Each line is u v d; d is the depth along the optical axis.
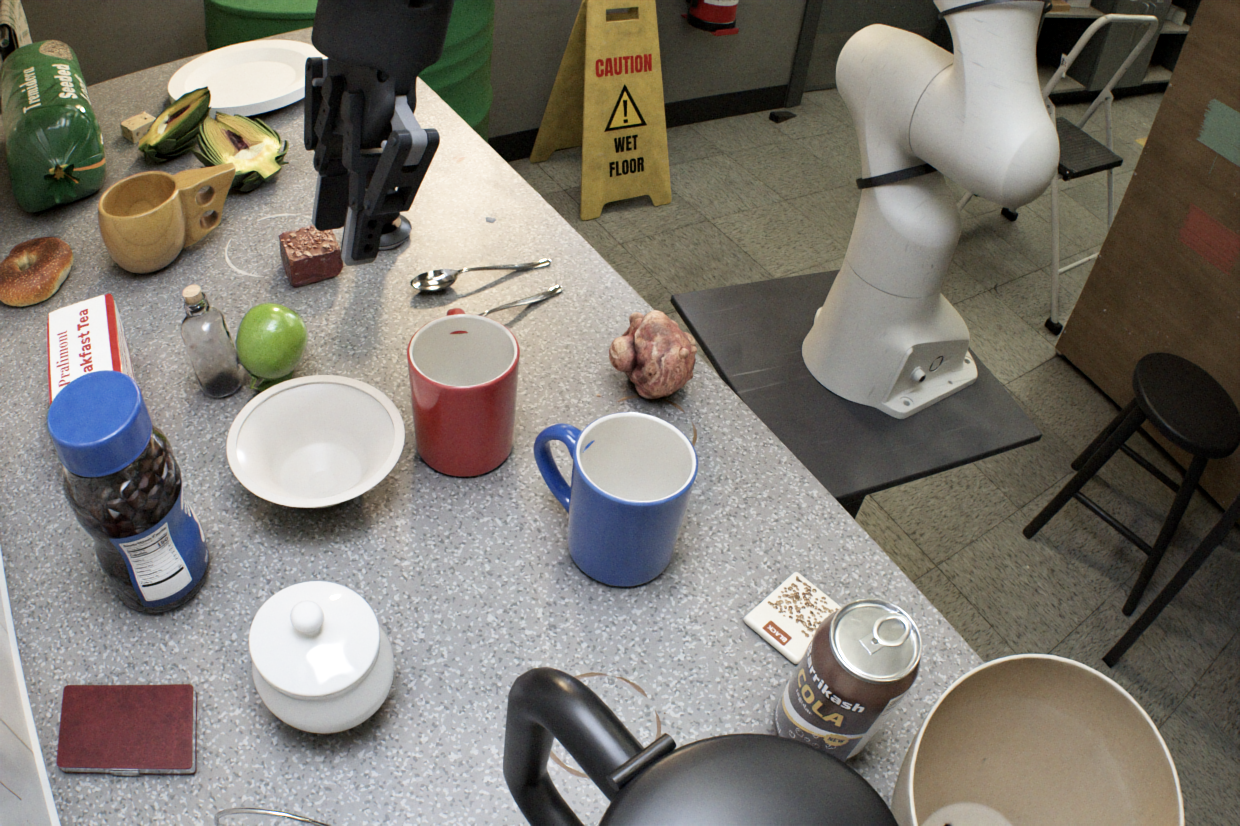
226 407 0.707
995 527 1.892
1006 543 1.862
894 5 3.286
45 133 0.811
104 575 0.578
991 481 1.992
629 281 2.369
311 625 0.477
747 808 0.298
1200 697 1.586
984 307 2.479
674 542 0.618
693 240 2.536
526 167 2.732
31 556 0.577
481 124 1.767
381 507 0.655
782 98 3.203
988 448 0.968
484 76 1.698
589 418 0.740
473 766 0.522
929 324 0.951
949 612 1.721
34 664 0.517
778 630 0.606
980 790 0.518
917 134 0.793
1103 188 3.208
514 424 0.689
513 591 0.617
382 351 0.772
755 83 3.085
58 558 0.581
